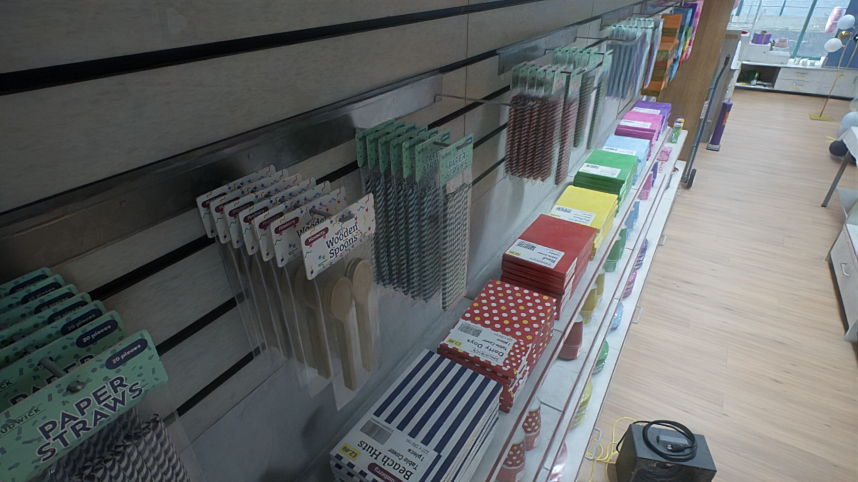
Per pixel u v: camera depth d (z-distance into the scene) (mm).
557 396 1315
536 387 994
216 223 473
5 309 330
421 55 806
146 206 459
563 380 1365
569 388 1339
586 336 1526
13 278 381
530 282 1168
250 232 459
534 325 994
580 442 1829
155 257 484
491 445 874
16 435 252
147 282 484
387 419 751
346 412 917
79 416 278
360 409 948
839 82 7547
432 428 736
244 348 630
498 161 1260
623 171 1642
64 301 326
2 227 366
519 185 1477
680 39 2865
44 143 376
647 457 1814
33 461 263
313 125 624
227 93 505
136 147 438
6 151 357
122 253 454
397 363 1057
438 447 707
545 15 1269
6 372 271
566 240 1234
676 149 3853
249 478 714
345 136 688
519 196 1508
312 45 590
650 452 1832
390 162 663
